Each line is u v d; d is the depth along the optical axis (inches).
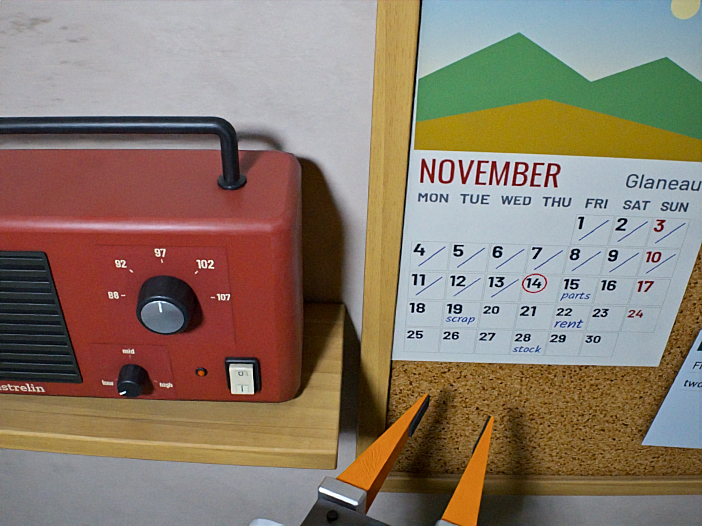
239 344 16.95
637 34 15.87
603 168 18.01
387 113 17.02
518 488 25.86
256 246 15.23
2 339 16.78
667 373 22.54
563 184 18.32
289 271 15.82
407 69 16.33
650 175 18.08
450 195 18.61
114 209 15.17
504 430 24.29
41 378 17.60
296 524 28.81
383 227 19.00
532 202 18.67
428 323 21.23
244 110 17.81
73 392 17.94
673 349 21.89
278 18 16.37
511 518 28.31
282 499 27.75
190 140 18.34
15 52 16.88
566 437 24.50
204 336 16.76
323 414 18.44
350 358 22.95
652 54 16.14
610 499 27.51
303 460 17.79
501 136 17.56
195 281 15.76
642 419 23.91
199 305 16.18
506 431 24.33
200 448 17.61
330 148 18.42
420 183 18.42
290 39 16.68
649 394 23.14
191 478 27.09
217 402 18.59
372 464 17.67
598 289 20.32
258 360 17.26
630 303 20.59
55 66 17.11
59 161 16.48
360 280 21.02
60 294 15.96
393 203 18.54
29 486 27.91
